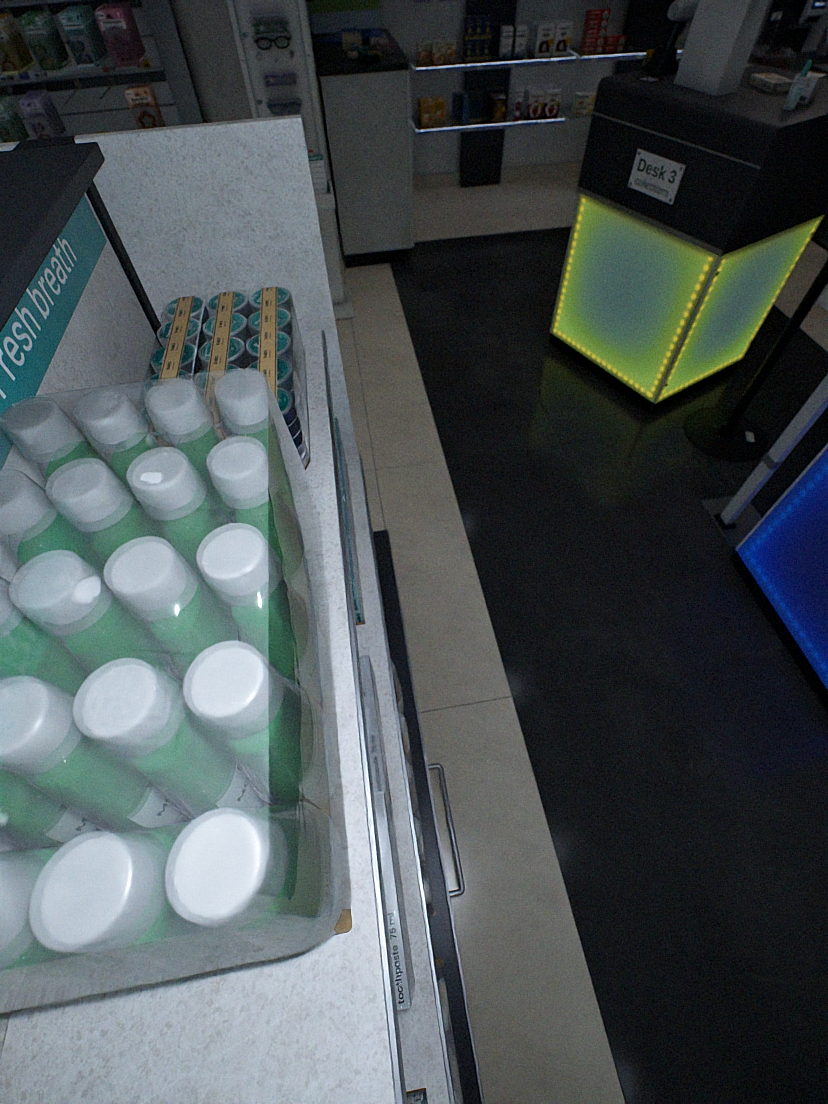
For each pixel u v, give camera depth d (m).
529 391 2.251
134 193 0.666
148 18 1.951
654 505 1.843
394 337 2.534
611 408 2.169
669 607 1.595
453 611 1.608
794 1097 0.955
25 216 0.468
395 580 1.292
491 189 3.637
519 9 2.994
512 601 1.623
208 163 0.653
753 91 1.524
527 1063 0.997
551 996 1.057
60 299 0.544
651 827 1.237
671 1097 0.962
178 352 0.638
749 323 2.046
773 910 1.131
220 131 0.628
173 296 0.783
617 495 1.876
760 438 2.025
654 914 1.134
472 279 2.861
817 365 2.313
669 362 1.936
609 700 1.426
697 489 1.883
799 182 1.537
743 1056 0.992
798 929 1.109
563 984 1.067
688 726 1.377
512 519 1.822
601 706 1.417
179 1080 0.323
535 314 2.626
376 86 2.322
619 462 1.977
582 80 3.325
